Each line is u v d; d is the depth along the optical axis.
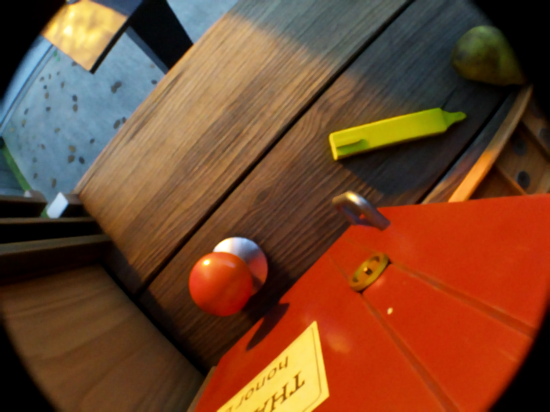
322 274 0.181
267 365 0.128
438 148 0.234
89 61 0.347
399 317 0.072
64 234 0.236
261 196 0.251
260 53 0.251
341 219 0.243
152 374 0.208
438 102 0.234
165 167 0.260
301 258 0.247
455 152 0.233
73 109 1.212
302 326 0.133
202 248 0.256
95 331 0.197
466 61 0.201
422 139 0.236
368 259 0.123
